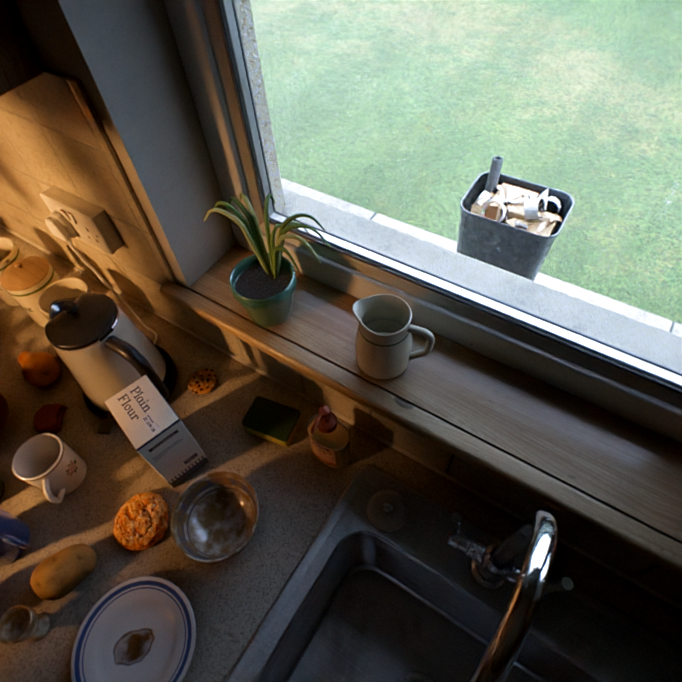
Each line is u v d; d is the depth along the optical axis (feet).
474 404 2.334
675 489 2.043
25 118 2.444
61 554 2.421
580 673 2.195
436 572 2.407
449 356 2.505
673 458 2.121
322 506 2.640
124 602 2.381
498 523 2.533
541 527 1.470
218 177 2.689
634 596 2.301
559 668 2.312
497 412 2.302
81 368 2.626
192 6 1.937
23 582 2.502
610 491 2.054
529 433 2.230
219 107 2.276
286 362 2.596
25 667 2.279
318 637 2.756
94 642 2.288
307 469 2.770
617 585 2.333
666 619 2.239
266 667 2.240
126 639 2.308
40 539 2.627
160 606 2.371
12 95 2.343
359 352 2.345
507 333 2.338
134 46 1.991
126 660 2.257
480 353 2.528
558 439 2.204
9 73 1.910
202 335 3.333
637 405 2.143
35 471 2.741
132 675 2.221
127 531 2.557
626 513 2.002
